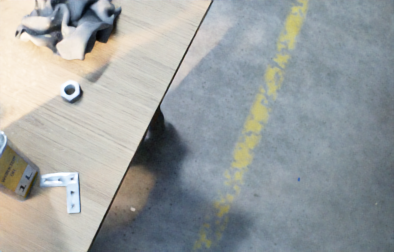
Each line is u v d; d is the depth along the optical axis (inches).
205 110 56.24
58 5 26.74
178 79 57.20
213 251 50.49
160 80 26.43
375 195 55.30
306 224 52.90
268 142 55.87
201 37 59.73
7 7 26.87
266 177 54.30
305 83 59.43
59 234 22.72
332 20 63.79
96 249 48.88
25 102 24.91
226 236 51.27
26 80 25.37
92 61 26.30
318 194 54.39
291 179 54.61
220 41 59.89
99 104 25.45
